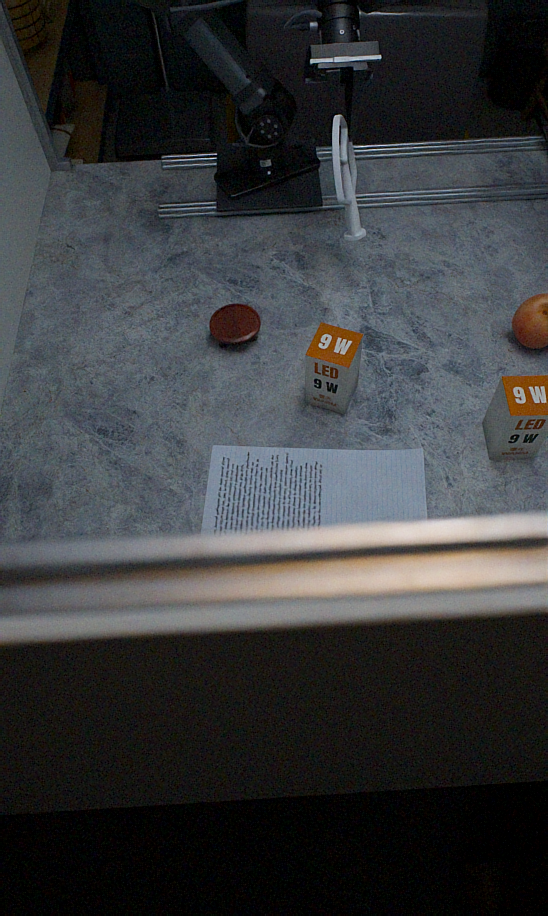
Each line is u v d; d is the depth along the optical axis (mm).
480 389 976
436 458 916
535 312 962
